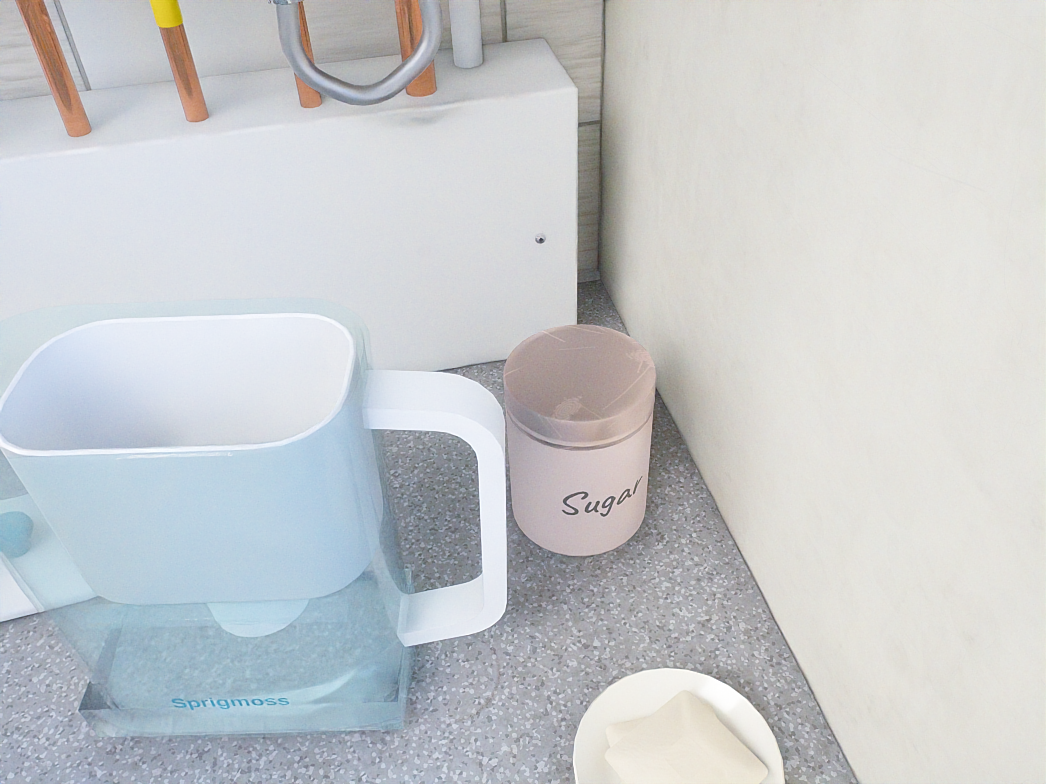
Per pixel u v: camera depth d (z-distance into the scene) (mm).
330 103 609
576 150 645
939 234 334
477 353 744
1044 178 278
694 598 571
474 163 634
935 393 353
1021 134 284
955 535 356
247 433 471
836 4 376
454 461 670
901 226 357
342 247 653
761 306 502
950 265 331
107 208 597
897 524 398
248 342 433
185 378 447
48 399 417
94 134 585
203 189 603
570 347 568
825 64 392
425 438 689
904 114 342
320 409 460
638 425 539
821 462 461
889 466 397
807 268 441
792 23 414
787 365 481
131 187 591
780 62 432
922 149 335
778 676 528
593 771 478
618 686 508
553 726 509
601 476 548
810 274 439
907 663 410
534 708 518
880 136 361
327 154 606
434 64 655
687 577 584
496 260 690
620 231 757
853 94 375
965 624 360
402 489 650
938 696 389
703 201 560
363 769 494
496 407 416
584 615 564
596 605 570
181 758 503
